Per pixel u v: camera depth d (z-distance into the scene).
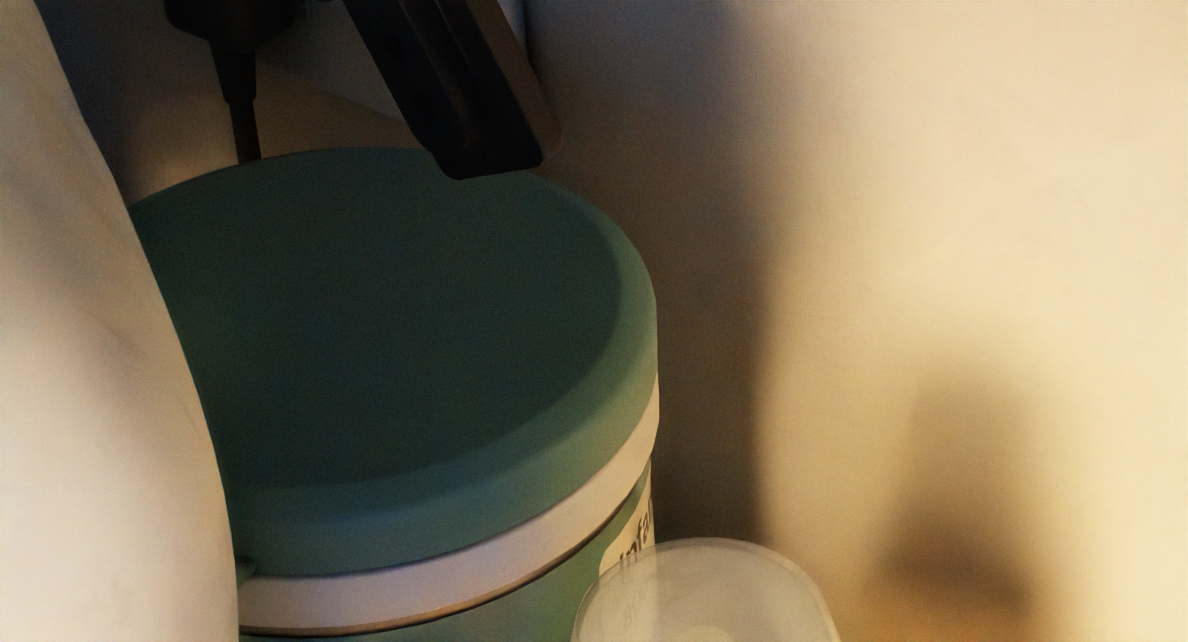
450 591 0.608
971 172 0.683
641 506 0.653
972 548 0.745
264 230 0.663
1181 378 0.674
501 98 0.561
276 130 0.839
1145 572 0.711
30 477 0.374
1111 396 0.690
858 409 0.746
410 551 0.598
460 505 0.596
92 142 0.440
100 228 0.406
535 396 0.612
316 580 0.599
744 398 0.771
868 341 0.731
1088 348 0.687
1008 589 0.744
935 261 0.704
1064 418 0.703
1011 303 0.695
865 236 0.714
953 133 0.680
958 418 0.725
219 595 0.413
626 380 0.621
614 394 0.617
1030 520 0.727
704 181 0.740
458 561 0.604
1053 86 0.655
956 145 0.681
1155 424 0.686
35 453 0.374
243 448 0.603
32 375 0.375
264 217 0.667
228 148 0.857
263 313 0.639
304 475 0.596
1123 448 0.696
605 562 0.639
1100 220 0.666
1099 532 0.714
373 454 0.600
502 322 0.633
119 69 0.871
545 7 0.744
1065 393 0.699
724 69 0.716
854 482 0.760
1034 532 0.728
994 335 0.704
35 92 0.428
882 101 0.689
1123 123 0.648
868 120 0.695
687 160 0.740
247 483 0.595
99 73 0.878
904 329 0.722
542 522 0.611
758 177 0.727
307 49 0.798
